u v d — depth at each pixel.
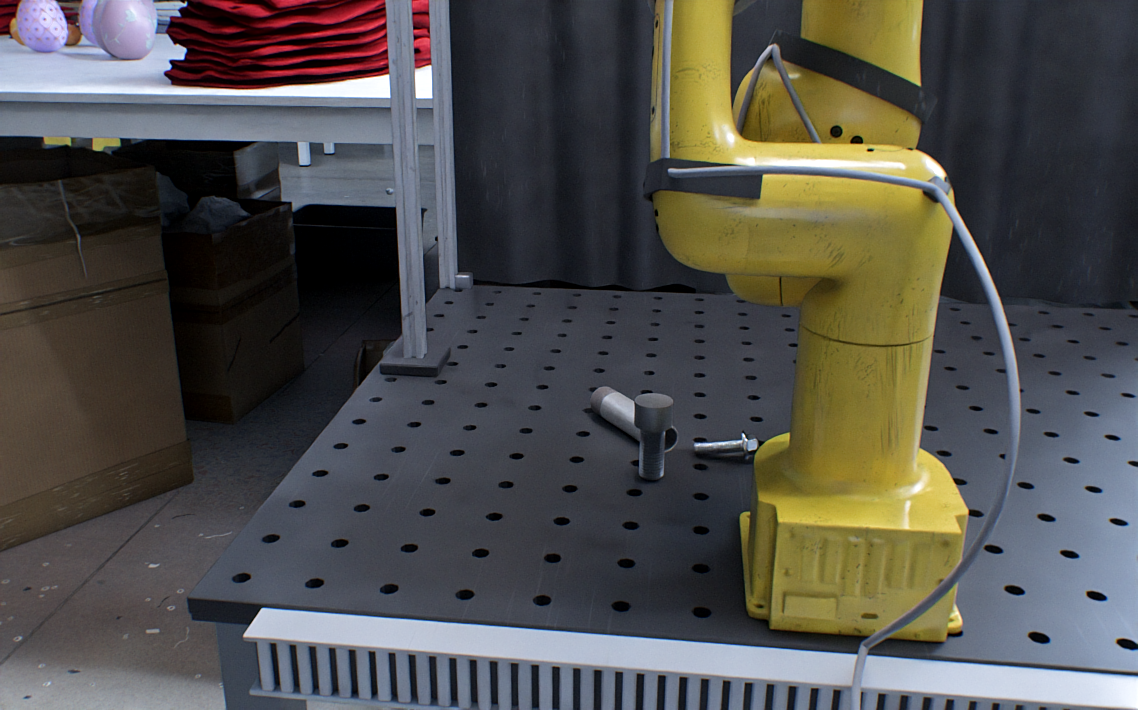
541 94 1.277
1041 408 0.954
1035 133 1.212
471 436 0.897
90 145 6.946
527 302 1.263
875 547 0.603
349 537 0.736
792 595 0.618
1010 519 0.760
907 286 0.590
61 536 2.112
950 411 0.947
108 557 2.036
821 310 0.618
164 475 2.275
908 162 0.587
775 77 0.697
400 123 0.973
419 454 0.863
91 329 2.080
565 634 0.633
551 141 1.296
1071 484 0.812
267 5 1.782
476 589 0.674
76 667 1.713
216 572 0.693
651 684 0.606
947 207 0.563
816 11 0.689
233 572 0.693
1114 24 1.150
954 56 1.200
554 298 1.278
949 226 0.594
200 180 3.783
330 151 6.551
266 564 0.703
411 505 0.780
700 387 1.003
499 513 0.769
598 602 0.660
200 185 3.790
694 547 0.723
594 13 1.222
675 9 0.596
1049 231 1.242
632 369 1.049
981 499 0.789
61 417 2.079
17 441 2.027
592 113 1.258
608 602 0.660
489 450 0.870
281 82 1.836
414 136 0.983
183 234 2.482
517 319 1.201
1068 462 0.859
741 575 0.689
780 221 0.586
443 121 1.248
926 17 1.172
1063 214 1.228
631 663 0.606
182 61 1.843
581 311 1.229
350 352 3.138
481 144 1.290
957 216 0.555
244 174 3.840
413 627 0.640
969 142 1.213
